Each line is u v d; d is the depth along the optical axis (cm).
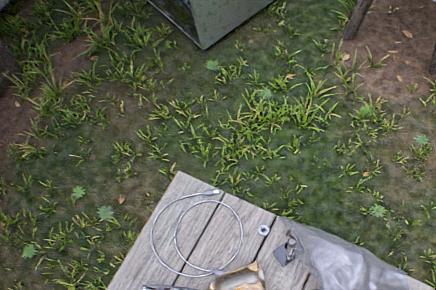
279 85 194.4
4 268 163.4
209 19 180.9
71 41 200.4
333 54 200.8
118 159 178.6
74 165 178.7
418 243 171.9
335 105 191.8
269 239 95.2
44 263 164.8
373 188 179.2
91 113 187.1
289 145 182.9
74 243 166.8
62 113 186.9
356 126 188.5
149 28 203.4
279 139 185.3
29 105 188.2
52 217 170.9
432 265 169.1
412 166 183.1
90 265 165.3
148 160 180.4
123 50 194.0
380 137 187.1
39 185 175.3
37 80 192.6
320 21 207.1
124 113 187.5
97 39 200.7
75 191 174.6
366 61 200.1
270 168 180.7
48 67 195.1
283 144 184.6
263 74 196.1
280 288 91.7
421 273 167.9
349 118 189.8
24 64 193.8
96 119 186.2
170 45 200.2
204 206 97.2
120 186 176.3
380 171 181.8
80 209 172.5
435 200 178.3
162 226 95.4
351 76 193.7
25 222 168.1
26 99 189.2
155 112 185.3
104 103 188.9
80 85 191.8
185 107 189.3
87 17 200.4
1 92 189.9
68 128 184.4
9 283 161.6
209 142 183.9
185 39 201.5
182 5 179.6
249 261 93.4
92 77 193.3
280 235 95.5
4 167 177.8
